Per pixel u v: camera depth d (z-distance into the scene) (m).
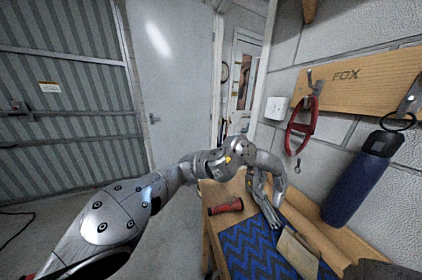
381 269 0.110
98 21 1.066
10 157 1.152
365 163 0.222
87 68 1.144
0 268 0.817
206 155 0.209
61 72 1.087
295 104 0.392
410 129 0.207
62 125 1.220
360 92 0.252
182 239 1.042
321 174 0.347
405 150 0.213
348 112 0.272
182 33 1.028
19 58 0.968
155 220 1.188
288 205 0.436
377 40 0.233
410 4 0.197
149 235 1.059
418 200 0.205
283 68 0.438
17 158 1.173
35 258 0.876
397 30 0.211
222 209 0.383
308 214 0.381
